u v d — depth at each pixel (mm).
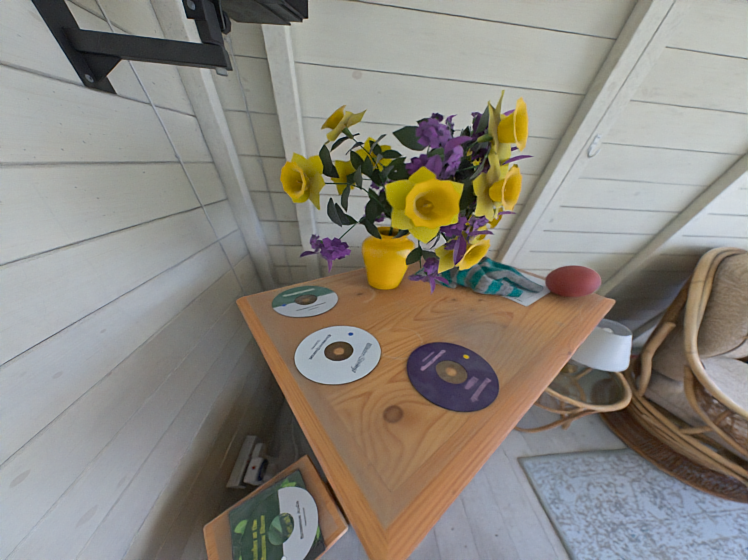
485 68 508
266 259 787
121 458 346
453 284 503
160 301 412
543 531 787
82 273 294
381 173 365
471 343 347
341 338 337
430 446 216
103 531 321
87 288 299
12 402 235
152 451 400
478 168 231
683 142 653
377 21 447
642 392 975
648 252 917
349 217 320
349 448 211
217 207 578
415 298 454
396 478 193
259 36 449
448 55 489
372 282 470
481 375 292
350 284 489
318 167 248
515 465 959
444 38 471
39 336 254
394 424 232
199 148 511
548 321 411
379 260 405
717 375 968
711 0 463
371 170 380
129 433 358
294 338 334
